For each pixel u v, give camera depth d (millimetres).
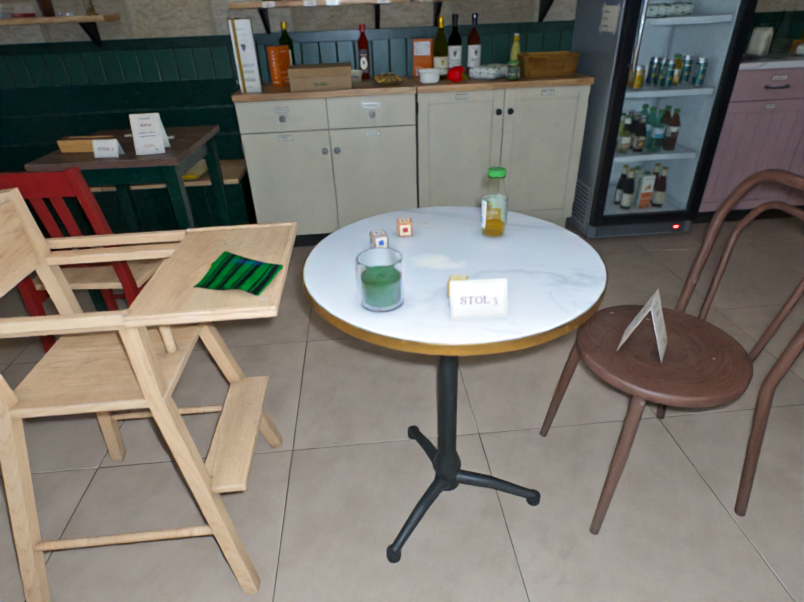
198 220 2761
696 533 1302
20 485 1033
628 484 1439
